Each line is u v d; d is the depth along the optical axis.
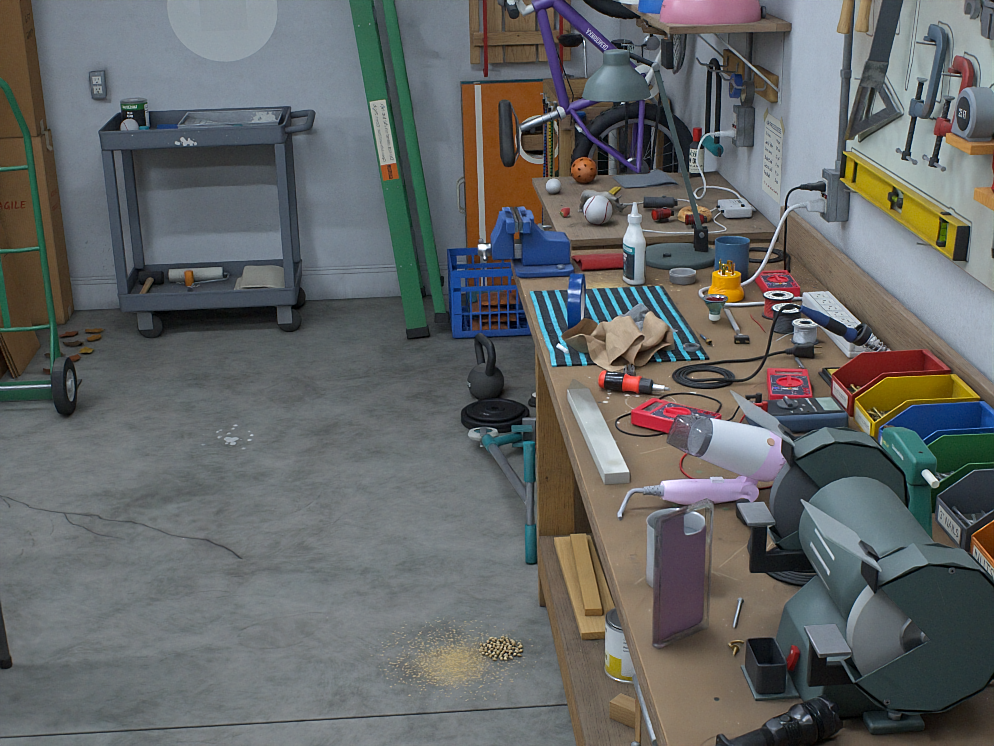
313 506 4.098
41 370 5.243
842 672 1.427
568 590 3.176
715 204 3.699
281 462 4.400
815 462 1.627
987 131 2.101
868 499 1.529
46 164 5.559
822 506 1.560
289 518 4.026
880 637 1.377
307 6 5.597
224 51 5.632
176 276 5.788
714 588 1.779
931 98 2.308
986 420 2.147
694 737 1.480
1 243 5.438
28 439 4.616
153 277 5.762
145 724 3.075
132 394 4.987
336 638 3.402
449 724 3.056
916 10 2.425
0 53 5.367
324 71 5.691
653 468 2.128
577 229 3.482
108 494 4.202
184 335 5.595
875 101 2.658
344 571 3.721
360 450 4.477
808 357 2.570
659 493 1.988
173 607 3.558
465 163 5.677
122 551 3.852
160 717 3.100
